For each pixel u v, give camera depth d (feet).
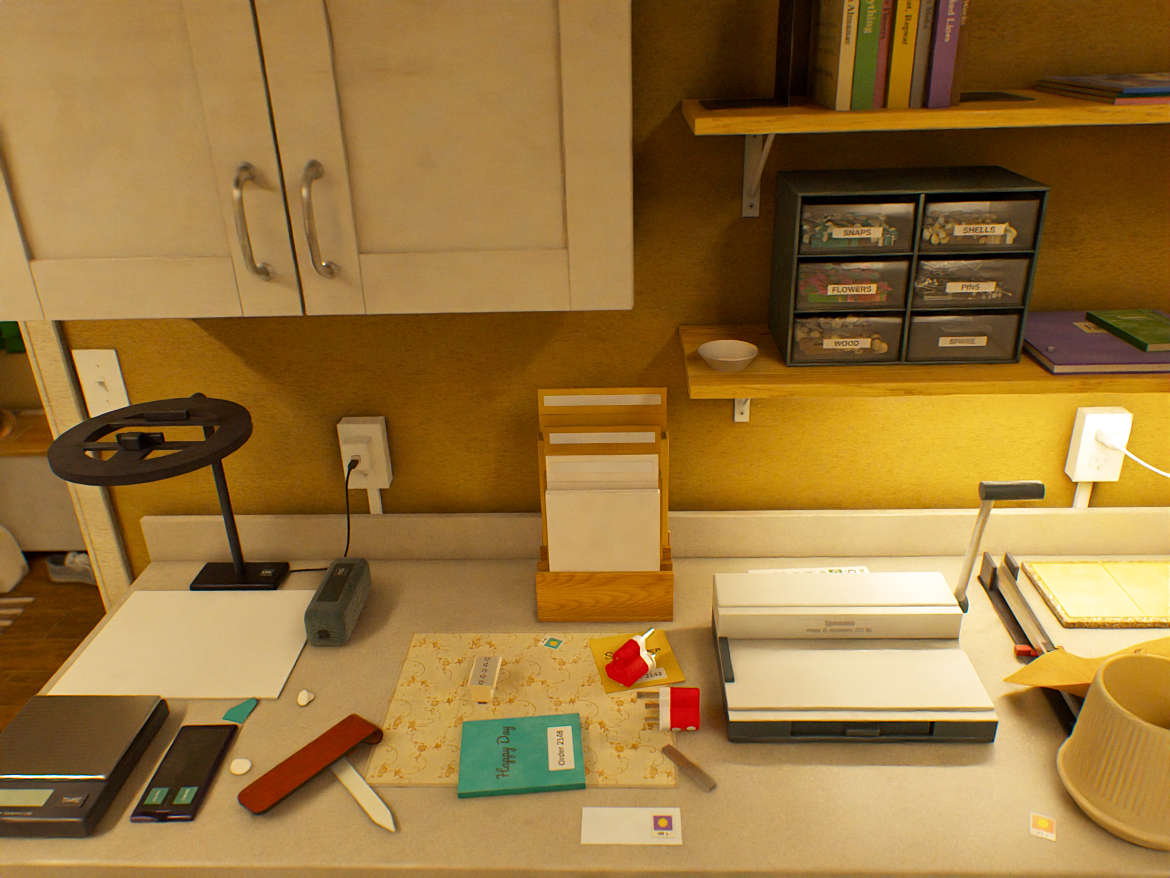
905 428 4.693
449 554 4.968
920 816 3.312
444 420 4.767
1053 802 3.351
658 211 4.274
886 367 3.885
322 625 4.238
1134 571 4.613
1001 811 3.321
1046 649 3.986
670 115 4.093
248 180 3.235
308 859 3.221
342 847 3.263
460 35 3.044
